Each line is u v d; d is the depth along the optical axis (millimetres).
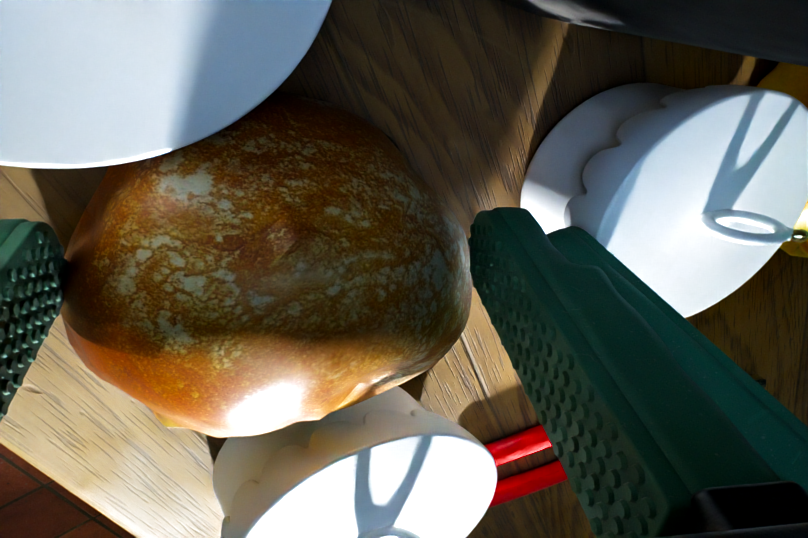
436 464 213
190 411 153
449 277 160
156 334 140
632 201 188
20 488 1276
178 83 117
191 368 142
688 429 90
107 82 111
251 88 123
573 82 214
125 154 119
